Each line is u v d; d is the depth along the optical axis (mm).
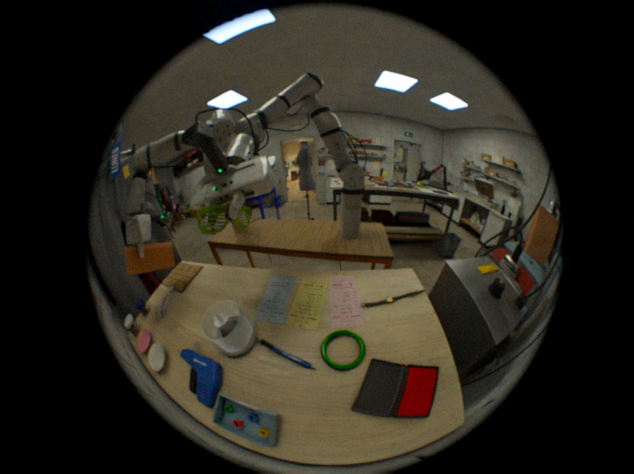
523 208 812
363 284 384
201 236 2777
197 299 319
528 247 256
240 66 644
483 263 345
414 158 3950
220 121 267
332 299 346
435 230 1921
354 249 589
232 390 136
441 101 1257
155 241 404
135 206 150
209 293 347
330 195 3902
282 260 1930
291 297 355
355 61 861
